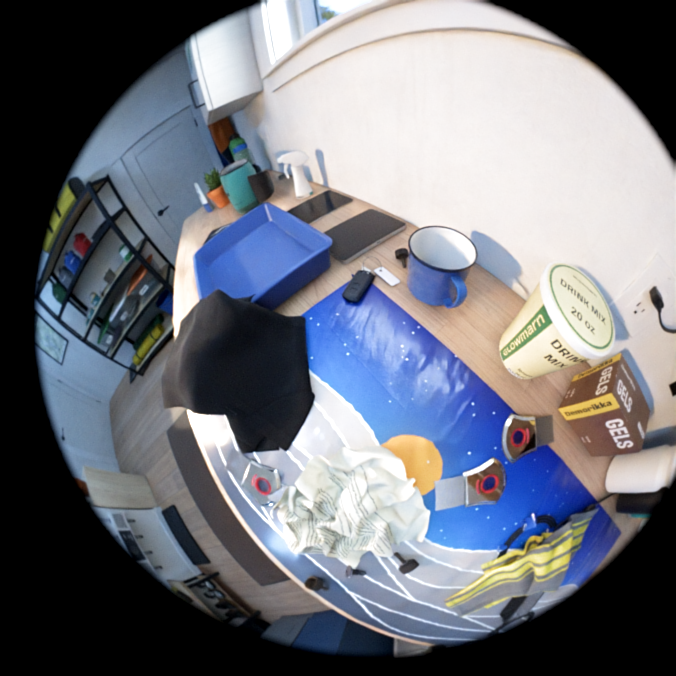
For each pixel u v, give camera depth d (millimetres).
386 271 317
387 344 256
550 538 71
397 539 126
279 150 579
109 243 563
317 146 414
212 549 419
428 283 242
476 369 230
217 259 392
